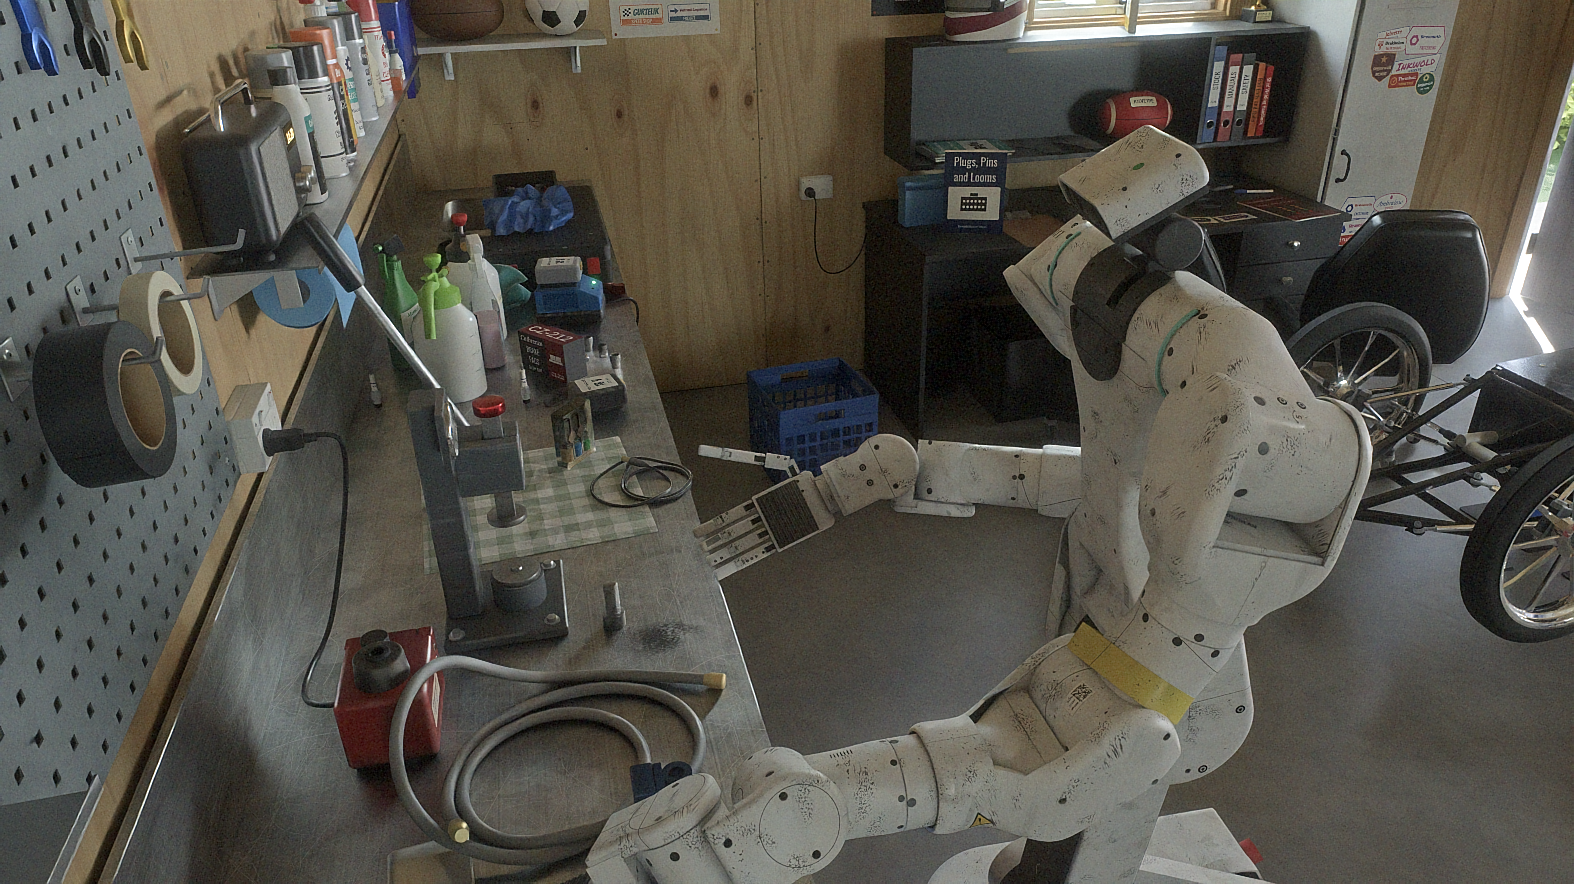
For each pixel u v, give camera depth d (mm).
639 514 1715
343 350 2049
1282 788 2306
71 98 981
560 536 1661
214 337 1361
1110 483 1095
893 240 3733
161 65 1295
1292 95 3918
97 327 810
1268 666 2663
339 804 1180
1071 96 4011
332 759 1242
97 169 1018
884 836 2211
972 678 2644
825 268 4095
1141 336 961
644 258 3908
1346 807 2256
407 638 1278
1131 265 1018
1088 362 1062
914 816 887
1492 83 4445
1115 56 3984
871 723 2509
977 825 911
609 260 2689
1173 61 3979
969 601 2928
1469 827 2202
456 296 2048
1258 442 807
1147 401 986
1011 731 925
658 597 1514
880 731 2485
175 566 1082
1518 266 5322
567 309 2459
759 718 1290
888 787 879
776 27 3664
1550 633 2500
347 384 2044
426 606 1506
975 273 4191
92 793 691
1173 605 874
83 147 993
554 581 1526
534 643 1427
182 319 1002
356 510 1745
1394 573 3007
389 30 2663
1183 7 4038
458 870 1095
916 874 2124
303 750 1256
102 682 891
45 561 824
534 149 3649
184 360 1000
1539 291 4843
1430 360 3083
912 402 3757
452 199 3512
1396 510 3304
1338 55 3725
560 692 1318
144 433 868
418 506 1752
